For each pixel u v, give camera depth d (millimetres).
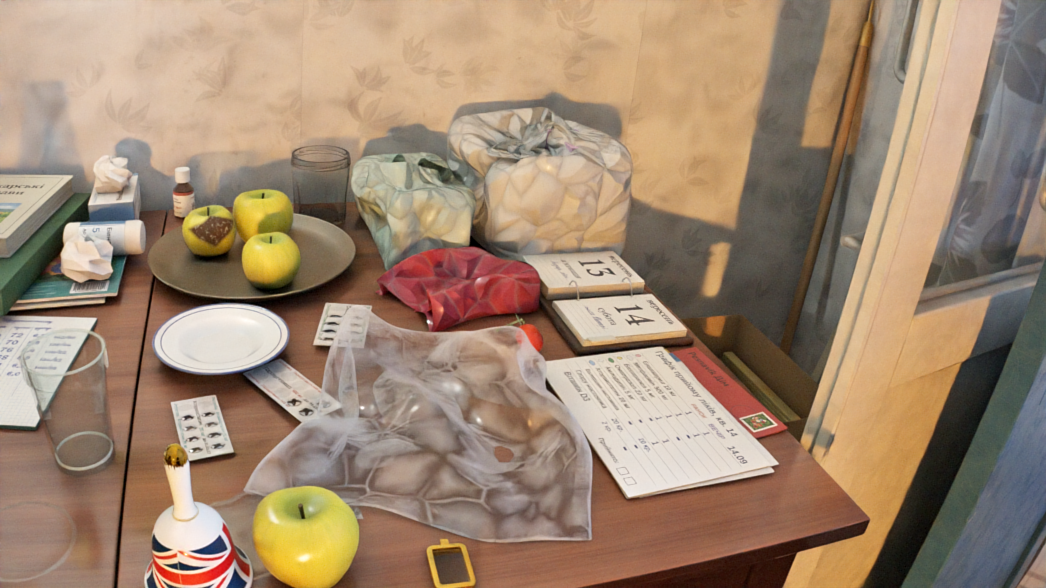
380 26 1109
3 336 745
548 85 1236
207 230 935
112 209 949
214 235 940
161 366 749
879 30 1346
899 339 780
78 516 553
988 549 1065
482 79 1197
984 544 1029
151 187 1103
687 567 595
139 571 518
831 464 826
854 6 1343
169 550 478
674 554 603
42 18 936
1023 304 918
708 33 1280
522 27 1178
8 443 610
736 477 690
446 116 1207
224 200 1152
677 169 1386
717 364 871
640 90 1291
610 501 653
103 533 543
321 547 502
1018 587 1414
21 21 926
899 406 876
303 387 737
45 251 868
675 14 1246
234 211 986
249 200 974
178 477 470
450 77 1180
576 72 1241
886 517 1012
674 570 591
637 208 1397
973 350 892
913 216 694
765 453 725
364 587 540
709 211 1450
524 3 1161
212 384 734
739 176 1436
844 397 774
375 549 575
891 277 720
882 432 883
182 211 1062
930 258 743
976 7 611
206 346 780
